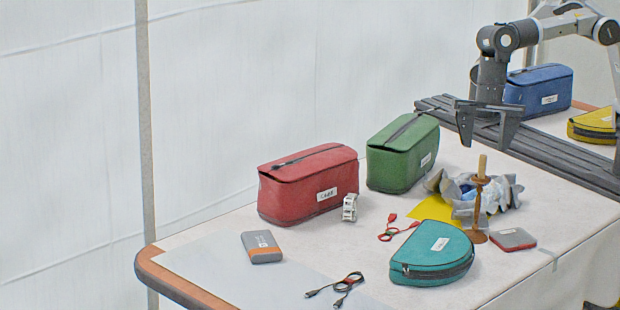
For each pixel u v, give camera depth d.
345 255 2.101
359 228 2.212
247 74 2.386
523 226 2.234
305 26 2.477
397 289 1.981
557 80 2.828
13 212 2.029
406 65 2.818
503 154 2.601
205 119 2.335
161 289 1.994
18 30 1.911
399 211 2.291
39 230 2.089
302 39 2.483
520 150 2.558
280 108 2.506
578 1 2.488
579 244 2.196
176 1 2.168
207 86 2.308
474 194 2.307
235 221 2.230
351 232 2.194
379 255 2.104
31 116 1.992
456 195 2.272
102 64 2.079
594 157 2.492
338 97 2.652
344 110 2.685
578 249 2.183
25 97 1.968
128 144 2.193
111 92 2.118
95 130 2.118
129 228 2.268
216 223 2.219
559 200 2.359
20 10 1.900
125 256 2.284
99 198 2.180
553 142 2.575
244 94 2.399
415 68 2.850
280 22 2.415
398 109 2.852
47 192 2.075
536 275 2.074
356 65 2.663
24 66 1.945
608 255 2.318
